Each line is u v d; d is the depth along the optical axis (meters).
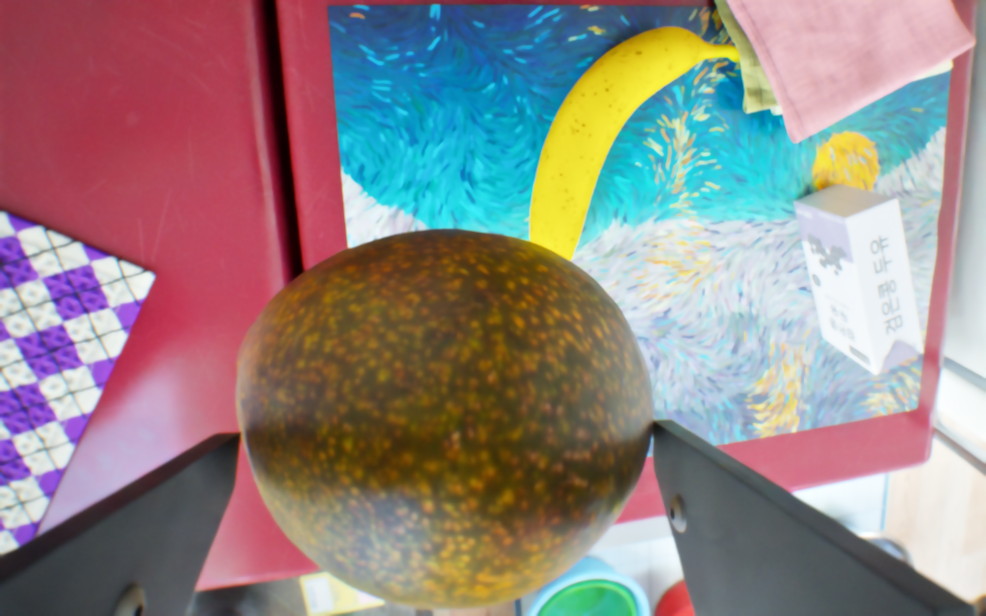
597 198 0.317
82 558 0.055
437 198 0.299
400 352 0.082
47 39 0.253
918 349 0.313
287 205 0.302
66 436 0.280
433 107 0.292
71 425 0.280
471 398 0.078
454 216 0.302
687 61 0.284
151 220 0.275
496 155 0.303
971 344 0.468
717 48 0.297
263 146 0.283
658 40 0.279
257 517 0.310
